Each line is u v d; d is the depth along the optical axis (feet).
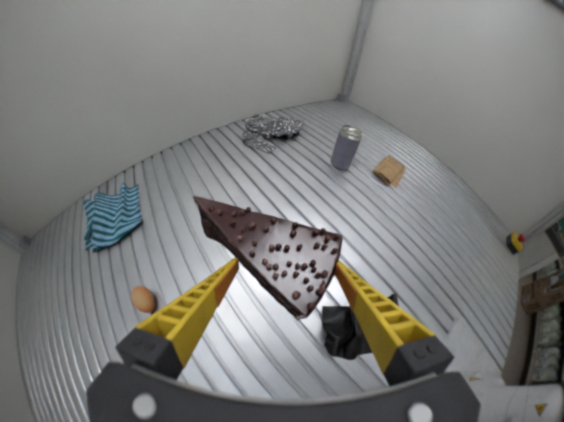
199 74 1.429
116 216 1.164
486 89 1.038
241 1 1.007
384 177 1.677
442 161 2.129
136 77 1.045
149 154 1.691
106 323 0.735
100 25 0.487
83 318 0.696
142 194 1.388
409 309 0.972
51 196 0.986
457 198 1.660
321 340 0.861
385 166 1.706
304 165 1.701
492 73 0.850
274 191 1.482
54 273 0.799
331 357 0.804
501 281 1.004
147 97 1.256
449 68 1.307
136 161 1.625
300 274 0.398
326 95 2.777
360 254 1.209
